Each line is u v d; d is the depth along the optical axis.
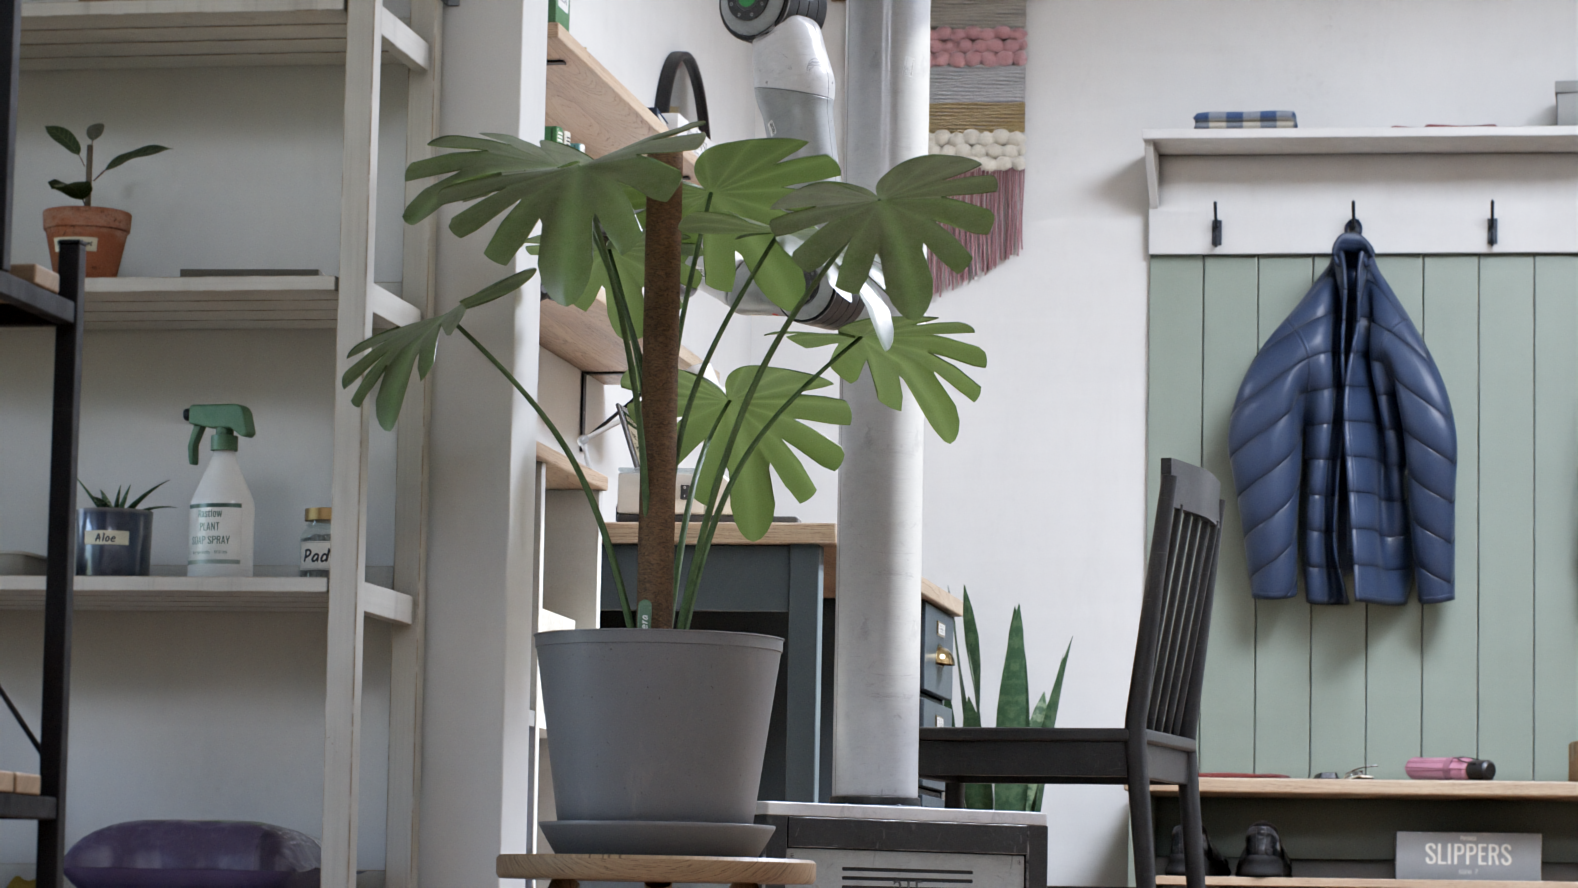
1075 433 9.245
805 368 9.357
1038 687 9.204
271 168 5.366
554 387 7.443
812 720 6.278
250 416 5.081
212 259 5.367
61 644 3.697
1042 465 9.250
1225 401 9.182
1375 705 9.066
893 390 5.304
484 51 5.335
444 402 5.299
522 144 5.077
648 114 7.148
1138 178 9.278
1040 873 5.742
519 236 4.701
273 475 5.326
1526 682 9.018
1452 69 9.188
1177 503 6.577
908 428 5.865
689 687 4.873
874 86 5.901
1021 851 5.722
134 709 5.326
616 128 7.209
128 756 5.321
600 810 4.890
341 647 4.937
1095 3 9.331
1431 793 8.657
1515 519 9.056
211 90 5.390
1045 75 9.334
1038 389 9.268
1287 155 9.194
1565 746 8.992
